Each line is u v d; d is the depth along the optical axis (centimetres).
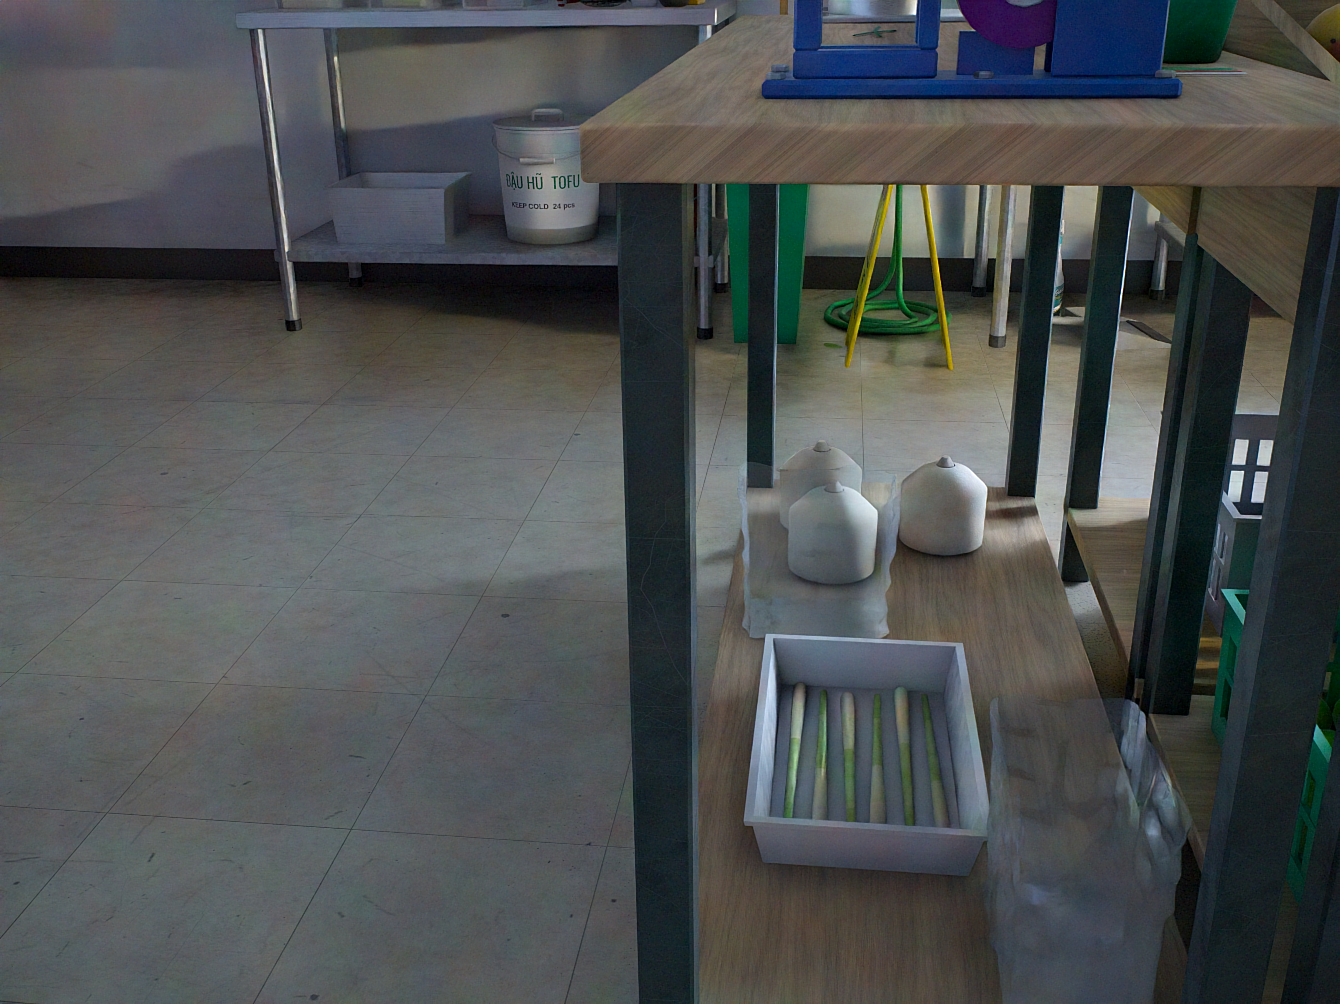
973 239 387.4
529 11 321.2
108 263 423.6
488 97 389.4
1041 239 198.3
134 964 136.2
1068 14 86.4
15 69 404.0
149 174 411.2
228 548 231.1
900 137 76.2
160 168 410.0
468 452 273.5
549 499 249.5
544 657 193.9
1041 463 263.0
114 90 402.6
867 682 158.6
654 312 83.8
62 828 157.6
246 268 418.4
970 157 76.1
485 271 409.0
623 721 177.6
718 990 113.7
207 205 412.6
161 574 221.8
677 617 91.8
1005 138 75.5
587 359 334.1
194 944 138.8
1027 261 200.6
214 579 219.7
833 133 76.6
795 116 79.8
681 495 88.3
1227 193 126.8
